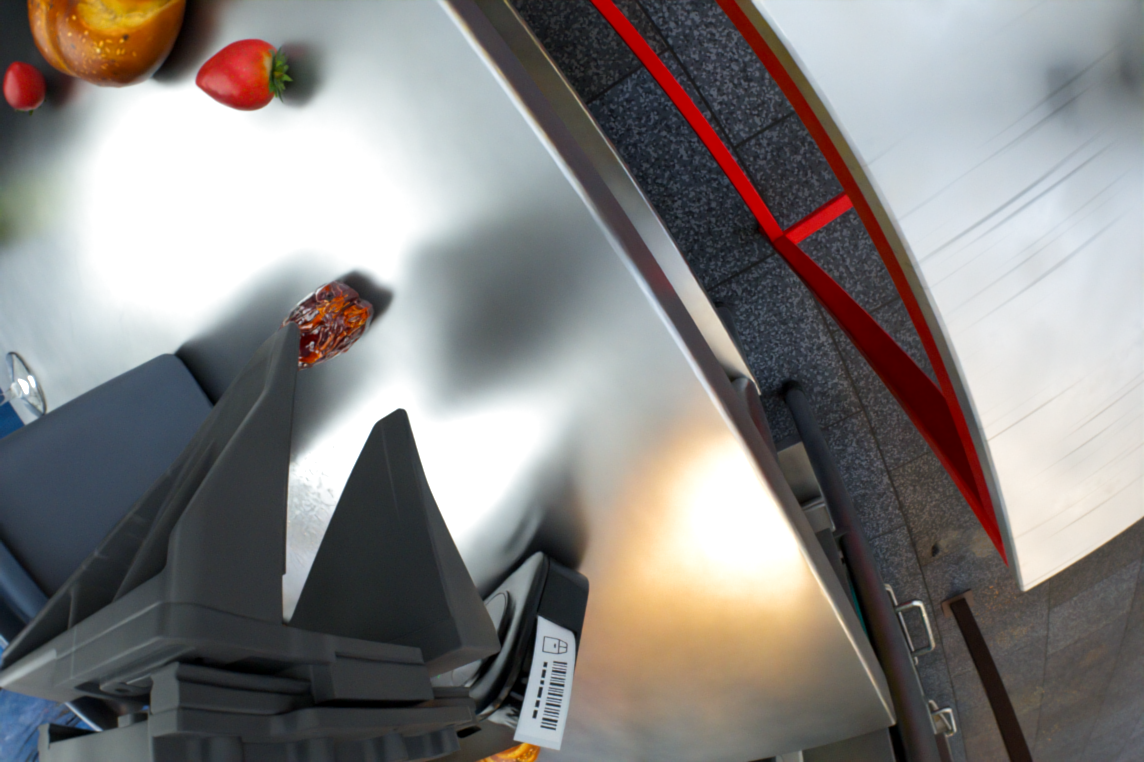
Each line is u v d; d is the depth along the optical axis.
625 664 0.241
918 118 0.106
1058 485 0.142
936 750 0.306
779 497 0.178
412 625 0.115
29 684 0.061
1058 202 0.104
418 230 0.154
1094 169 0.096
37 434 0.123
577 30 0.734
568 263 0.151
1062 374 0.124
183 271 0.180
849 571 0.537
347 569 0.131
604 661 0.243
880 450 0.969
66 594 0.073
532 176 0.141
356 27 0.128
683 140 0.786
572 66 0.762
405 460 0.143
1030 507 0.148
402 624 0.116
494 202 0.146
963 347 0.129
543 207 0.145
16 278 0.211
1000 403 0.134
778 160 0.769
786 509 0.180
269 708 0.059
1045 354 0.123
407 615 0.117
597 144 0.538
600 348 0.162
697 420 0.167
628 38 0.619
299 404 0.198
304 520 0.235
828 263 0.827
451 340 0.170
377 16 0.126
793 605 0.201
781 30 0.104
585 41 0.740
